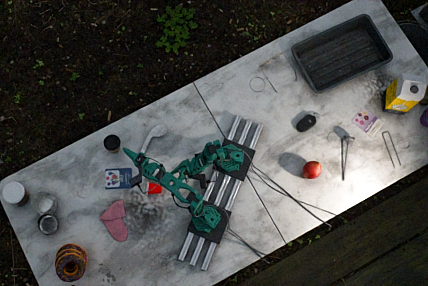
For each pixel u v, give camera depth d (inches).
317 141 100.19
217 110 101.64
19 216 96.49
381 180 98.39
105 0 139.65
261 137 100.35
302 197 97.55
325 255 123.48
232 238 95.65
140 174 86.32
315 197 97.55
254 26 137.99
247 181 98.25
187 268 94.32
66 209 96.84
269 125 100.94
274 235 95.82
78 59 135.55
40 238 95.53
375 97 102.41
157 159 99.21
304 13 138.80
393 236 124.63
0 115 131.74
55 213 96.65
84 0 139.62
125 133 100.44
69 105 132.43
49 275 93.93
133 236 95.68
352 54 104.55
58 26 137.74
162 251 95.04
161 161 99.12
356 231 124.88
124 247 95.19
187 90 102.62
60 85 133.78
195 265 94.45
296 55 102.18
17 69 134.74
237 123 100.13
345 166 98.48
